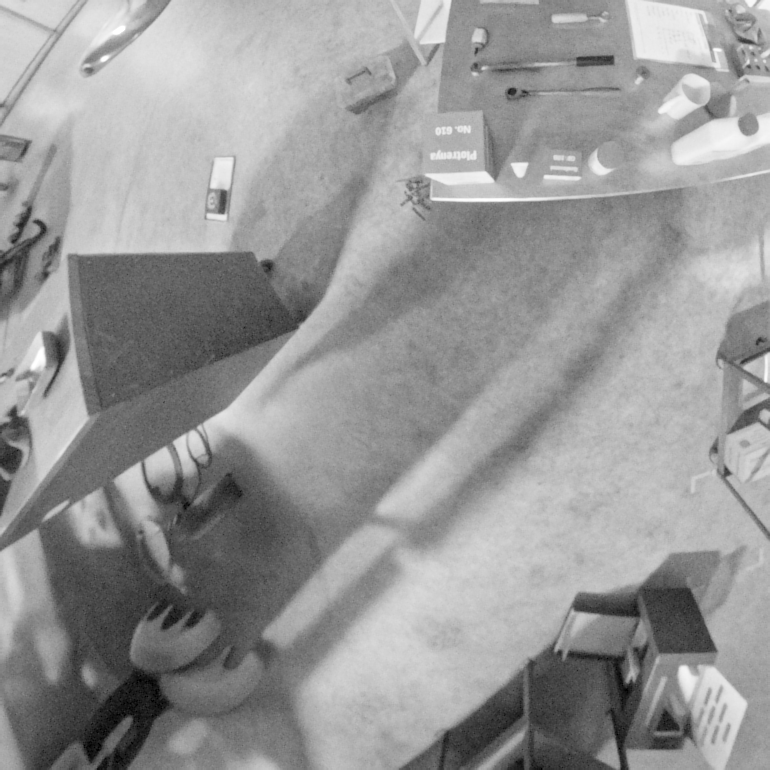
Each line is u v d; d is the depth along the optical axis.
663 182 0.575
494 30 0.735
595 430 0.872
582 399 0.965
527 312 1.184
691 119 0.636
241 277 0.860
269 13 2.008
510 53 0.706
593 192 0.569
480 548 0.490
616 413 0.914
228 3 2.135
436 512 0.595
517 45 0.716
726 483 0.505
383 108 1.625
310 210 1.349
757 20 0.728
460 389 0.988
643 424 0.866
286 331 0.842
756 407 0.733
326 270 1.214
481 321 1.160
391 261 1.269
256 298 0.846
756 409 0.727
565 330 1.142
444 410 0.924
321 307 1.118
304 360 0.956
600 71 0.687
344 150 1.510
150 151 1.389
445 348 1.088
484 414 0.925
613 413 0.915
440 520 0.570
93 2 3.013
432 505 0.616
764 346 0.873
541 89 0.665
